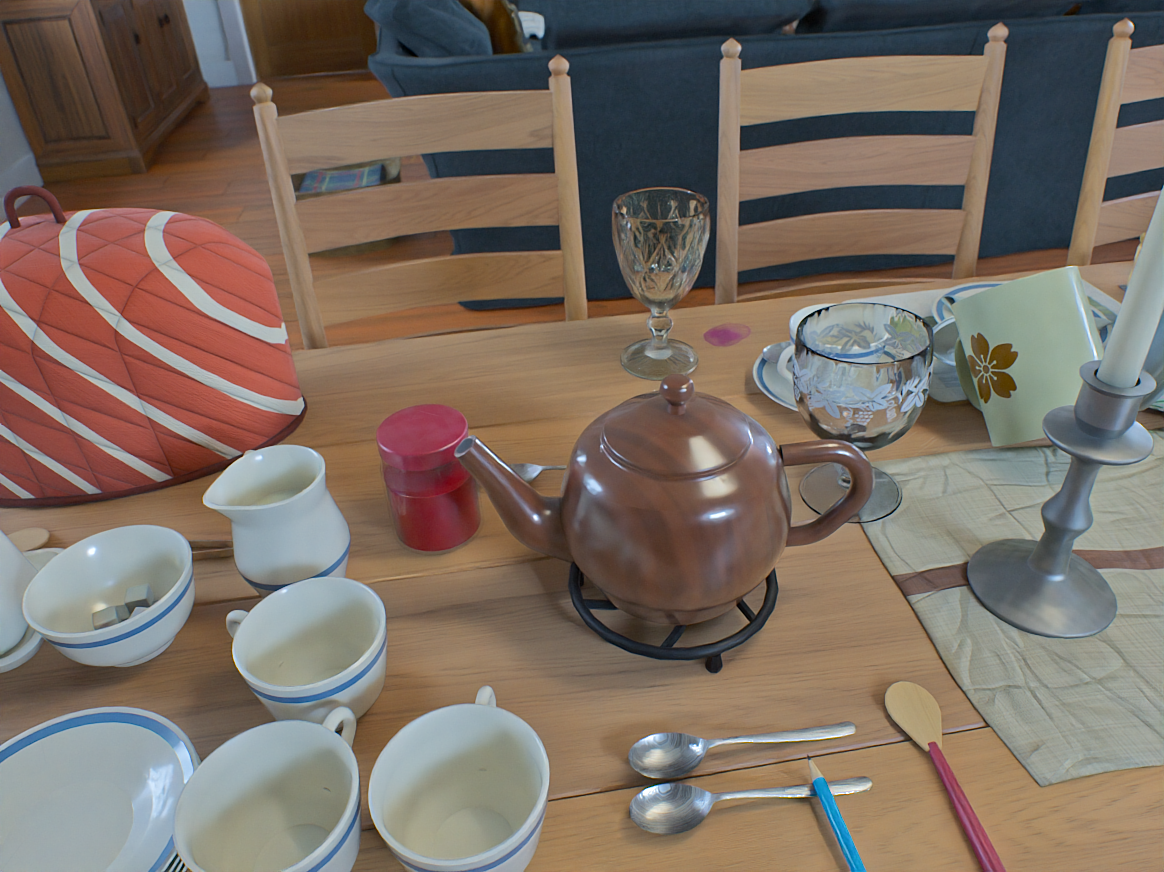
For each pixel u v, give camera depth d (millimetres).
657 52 2191
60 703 545
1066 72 2427
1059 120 2555
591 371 858
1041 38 2318
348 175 3290
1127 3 2358
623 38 2214
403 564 639
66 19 3657
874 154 1227
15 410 662
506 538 658
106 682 558
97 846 443
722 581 496
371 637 541
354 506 698
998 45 1148
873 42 2254
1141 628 551
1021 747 487
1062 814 454
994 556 601
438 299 1218
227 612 606
